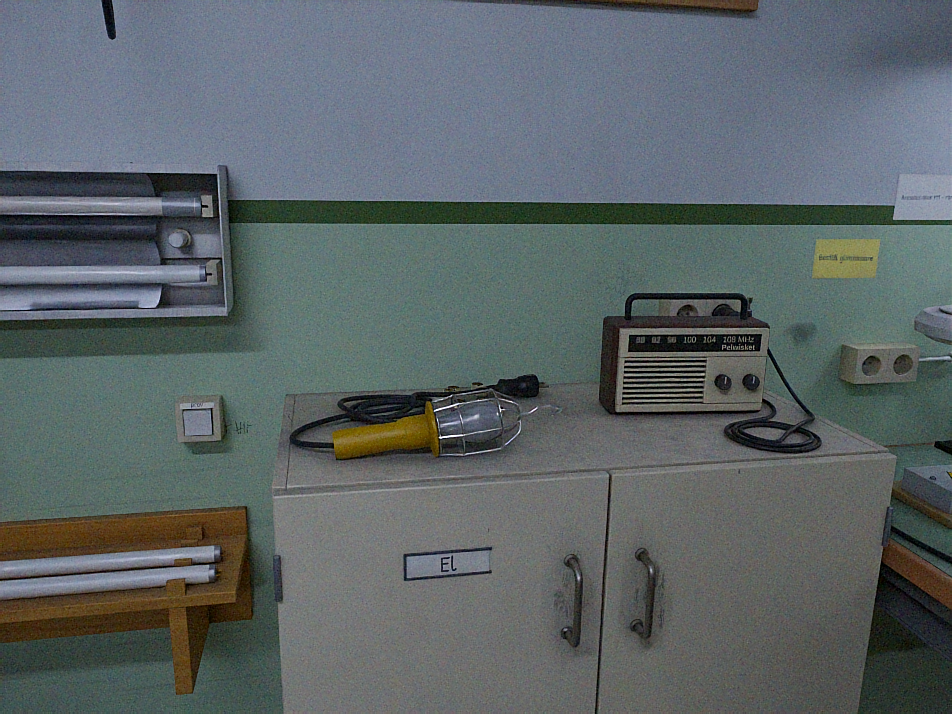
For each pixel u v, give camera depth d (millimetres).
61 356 1157
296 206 1174
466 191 1220
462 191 1219
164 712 1325
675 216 1299
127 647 1285
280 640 896
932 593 1012
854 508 1014
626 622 984
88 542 1210
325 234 1192
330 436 1039
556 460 965
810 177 1332
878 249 1390
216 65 1107
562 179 1246
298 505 861
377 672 930
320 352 1233
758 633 1030
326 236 1193
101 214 1065
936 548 1072
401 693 943
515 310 1282
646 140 1259
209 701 1337
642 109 1245
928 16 1305
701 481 957
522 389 1217
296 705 919
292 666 906
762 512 986
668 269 1319
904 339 1446
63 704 1286
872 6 1282
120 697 1303
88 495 1214
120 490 1222
